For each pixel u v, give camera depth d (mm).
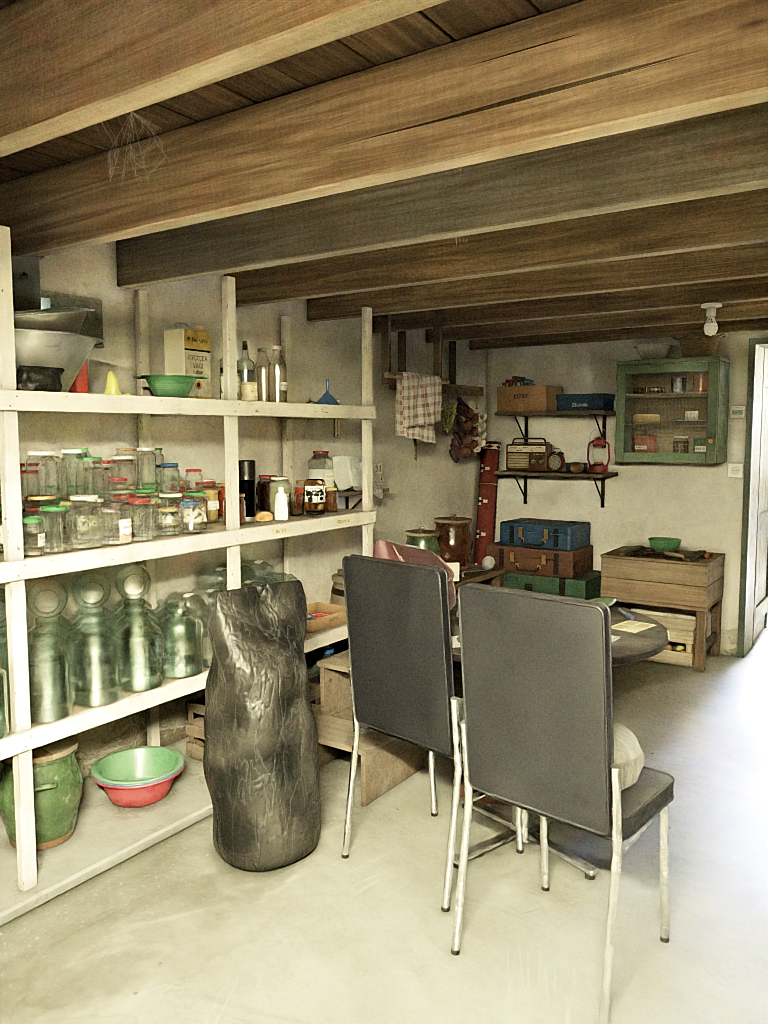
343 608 3743
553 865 2558
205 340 3252
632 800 1987
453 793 2317
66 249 2497
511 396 5350
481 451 5696
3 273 2204
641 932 2214
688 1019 1886
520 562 5117
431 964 2082
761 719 3857
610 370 5254
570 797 1896
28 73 1491
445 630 2265
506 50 1591
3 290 2206
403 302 3748
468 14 1555
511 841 2708
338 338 4306
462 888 2121
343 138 1827
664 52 1424
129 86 1338
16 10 1498
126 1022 1879
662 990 1984
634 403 5172
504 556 5176
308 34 1148
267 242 2679
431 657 2302
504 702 1979
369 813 2909
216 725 2496
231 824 2483
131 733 3295
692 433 4983
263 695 2444
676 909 2321
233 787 2459
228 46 1208
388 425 4743
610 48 1477
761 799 3016
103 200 2317
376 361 4609
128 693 2652
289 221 2619
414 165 1729
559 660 1852
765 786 3127
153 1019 1888
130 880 2475
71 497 2488
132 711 2615
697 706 4041
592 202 2053
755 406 4830
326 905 2343
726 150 1868
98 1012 1911
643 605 5246
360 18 1104
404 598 2337
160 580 3381
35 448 2880
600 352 5283
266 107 1948
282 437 3950
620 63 1469
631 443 4921
